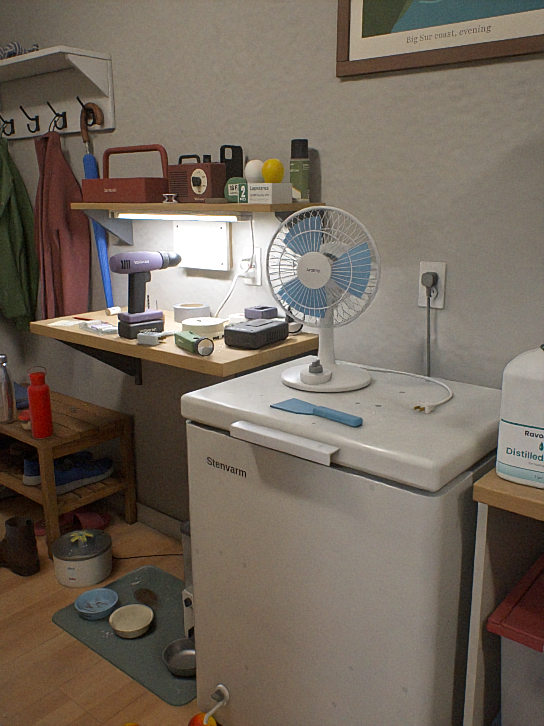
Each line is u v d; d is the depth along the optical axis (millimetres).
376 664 1245
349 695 1304
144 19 2144
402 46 1592
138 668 1845
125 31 2211
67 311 2504
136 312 1886
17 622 2053
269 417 1311
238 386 1518
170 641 1954
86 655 1904
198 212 1884
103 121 2340
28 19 2541
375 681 1254
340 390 1461
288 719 1434
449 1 1501
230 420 1371
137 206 1978
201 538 1511
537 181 1462
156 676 1813
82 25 2345
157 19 2107
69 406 2680
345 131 1747
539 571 1329
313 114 1800
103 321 2107
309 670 1364
